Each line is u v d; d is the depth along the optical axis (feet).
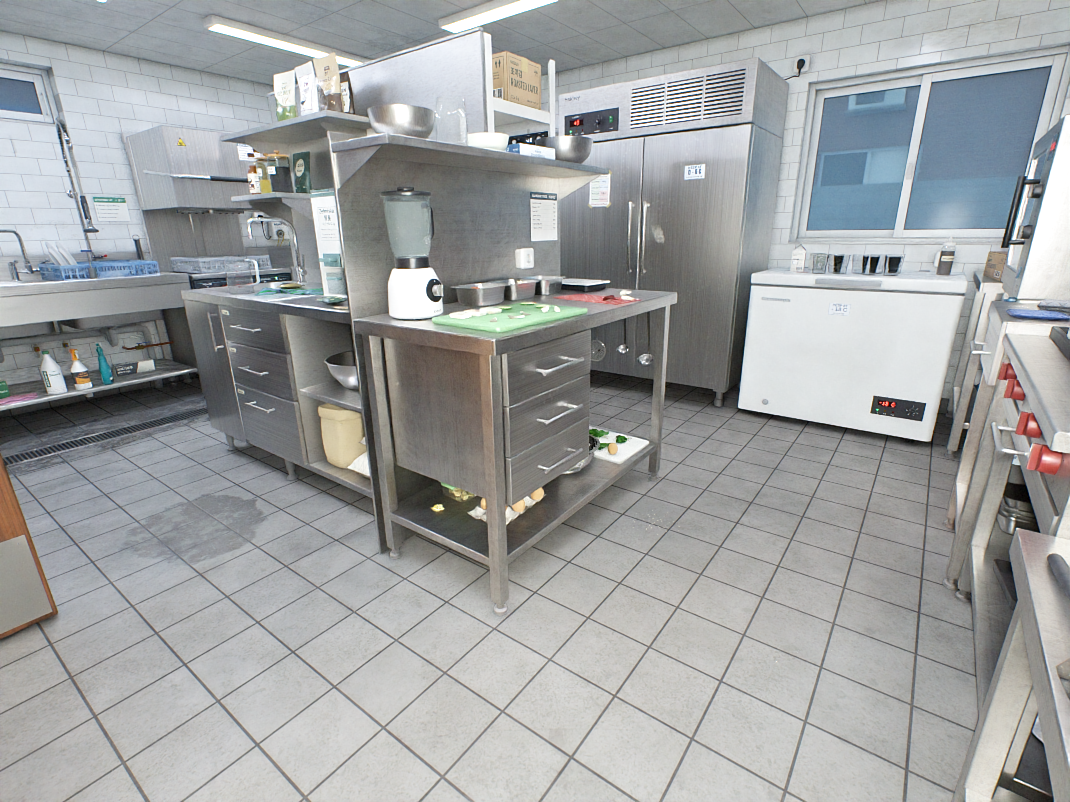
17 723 4.154
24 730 4.095
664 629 5.031
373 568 6.013
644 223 10.609
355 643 4.919
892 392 8.983
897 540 6.383
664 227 10.579
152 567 6.090
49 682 4.535
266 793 3.609
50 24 9.997
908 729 3.993
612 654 4.746
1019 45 8.666
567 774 3.706
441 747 3.915
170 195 11.276
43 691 4.445
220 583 5.794
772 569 5.883
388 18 10.012
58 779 3.720
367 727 4.082
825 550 6.211
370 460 5.892
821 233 11.379
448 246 6.267
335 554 6.285
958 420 8.410
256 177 8.604
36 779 3.722
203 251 13.522
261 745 3.950
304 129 7.677
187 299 8.367
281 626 5.146
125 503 7.558
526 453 4.969
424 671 4.594
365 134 7.736
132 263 10.925
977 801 2.893
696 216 10.150
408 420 5.555
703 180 9.903
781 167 11.171
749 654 4.720
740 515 6.993
